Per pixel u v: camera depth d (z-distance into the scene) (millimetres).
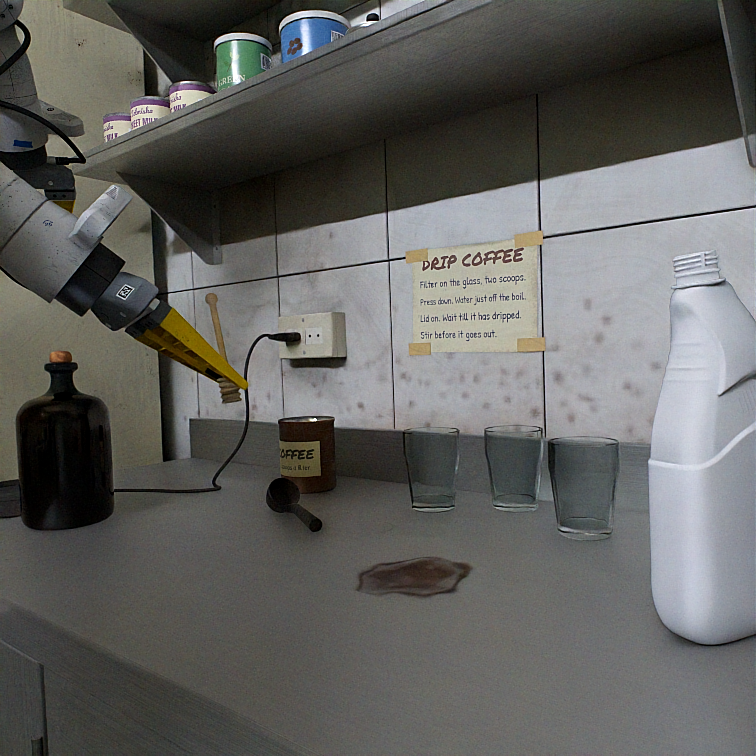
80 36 1210
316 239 1099
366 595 536
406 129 953
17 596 562
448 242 937
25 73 762
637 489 774
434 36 674
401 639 452
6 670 580
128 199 571
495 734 336
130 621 500
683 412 417
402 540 689
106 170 1104
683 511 415
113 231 1260
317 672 409
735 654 413
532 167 851
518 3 616
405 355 996
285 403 1169
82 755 498
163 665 426
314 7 1073
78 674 477
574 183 817
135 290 550
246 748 358
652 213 761
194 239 1232
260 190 1177
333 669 412
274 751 344
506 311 884
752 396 426
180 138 957
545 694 373
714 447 411
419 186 963
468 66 749
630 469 778
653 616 475
